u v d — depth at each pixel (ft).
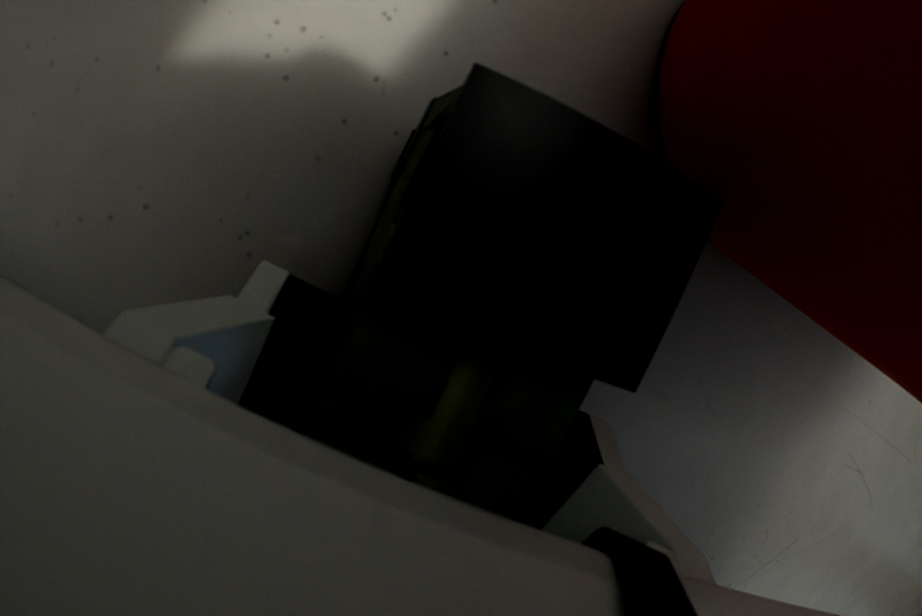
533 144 0.235
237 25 0.341
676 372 0.457
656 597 0.188
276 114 0.358
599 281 0.251
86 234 0.345
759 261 0.334
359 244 0.386
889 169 0.178
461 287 0.241
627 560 0.206
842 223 0.219
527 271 0.243
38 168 0.328
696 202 0.258
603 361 0.262
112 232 0.349
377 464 0.297
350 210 0.381
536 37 0.382
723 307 0.455
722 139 0.309
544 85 0.390
